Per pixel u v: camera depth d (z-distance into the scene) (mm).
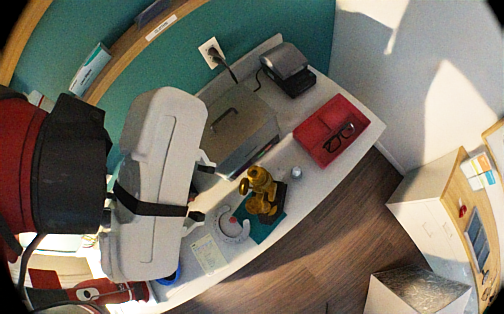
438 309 230
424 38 385
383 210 1178
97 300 275
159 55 416
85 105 85
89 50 238
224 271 503
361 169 1332
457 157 482
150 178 128
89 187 65
